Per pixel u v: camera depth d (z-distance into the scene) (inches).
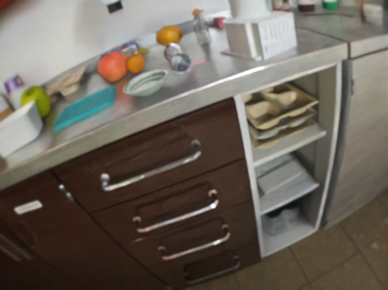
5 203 16.67
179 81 17.45
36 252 21.37
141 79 18.71
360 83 18.66
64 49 29.92
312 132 24.15
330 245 36.13
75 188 17.64
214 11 32.40
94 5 27.73
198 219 23.54
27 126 16.90
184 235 24.36
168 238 24.06
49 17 26.55
